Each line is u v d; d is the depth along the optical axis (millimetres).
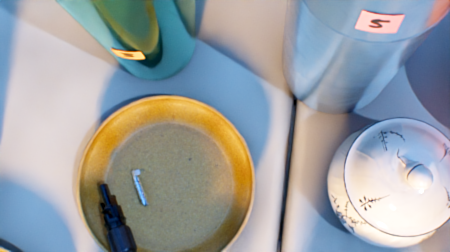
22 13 599
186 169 561
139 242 550
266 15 591
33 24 597
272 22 589
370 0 329
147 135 568
